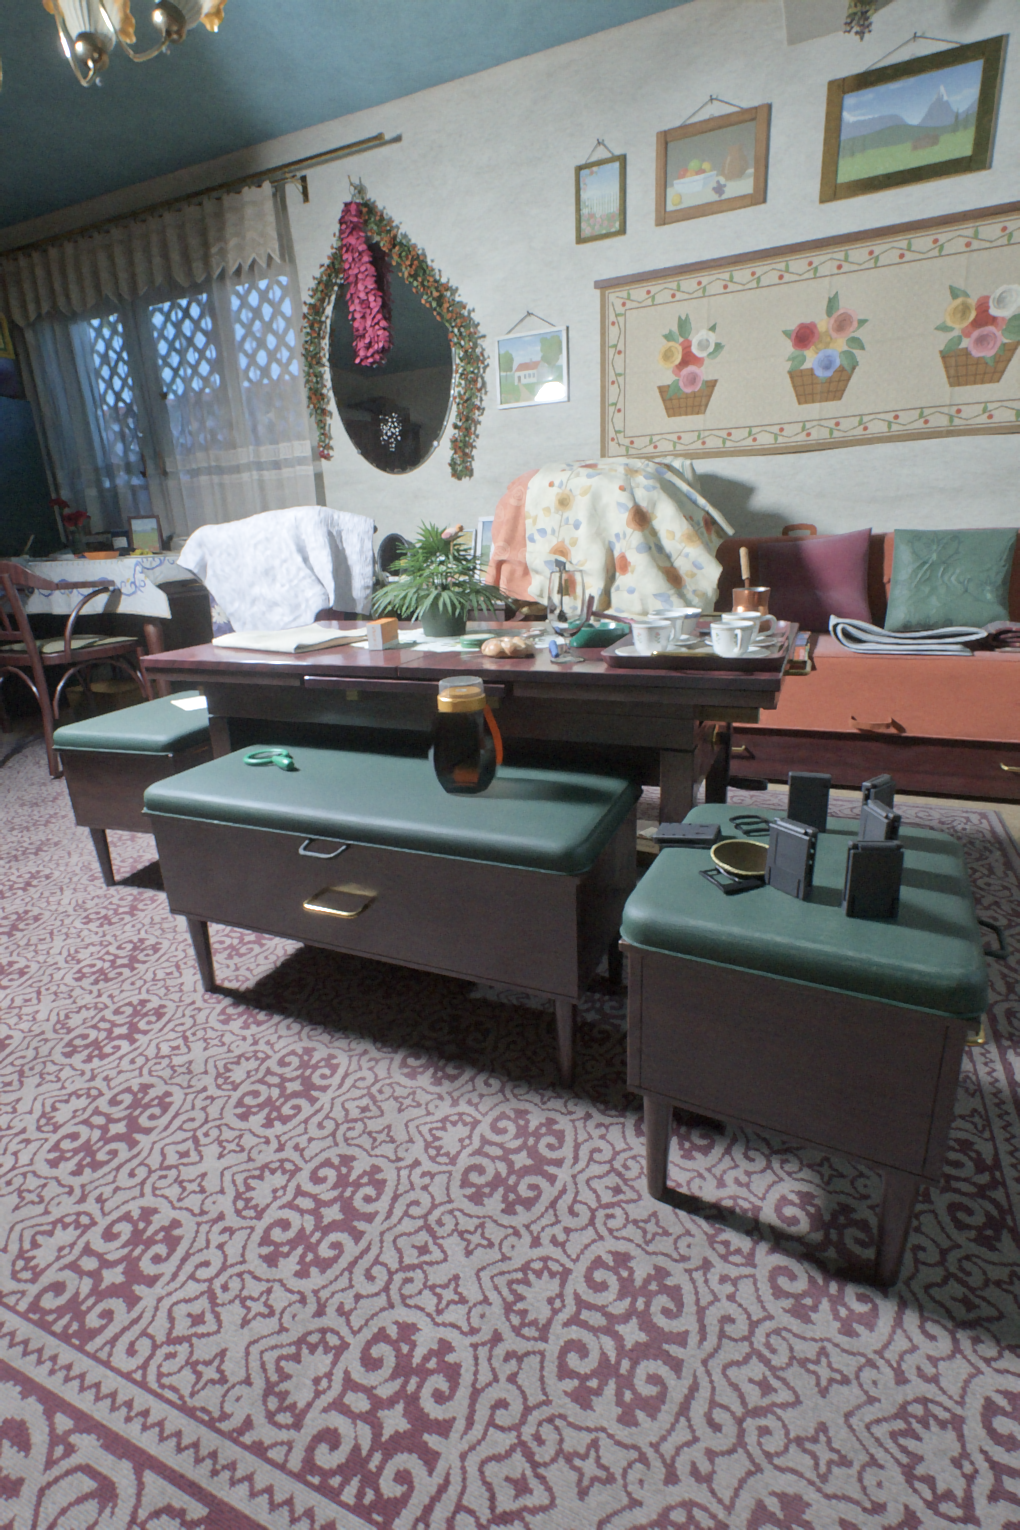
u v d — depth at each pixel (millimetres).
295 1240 863
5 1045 1233
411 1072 1125
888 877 698
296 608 2340
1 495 3599
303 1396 704
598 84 2460
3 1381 729
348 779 1196
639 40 2379
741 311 2483
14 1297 812
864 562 2378
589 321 2691
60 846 2068
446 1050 1170
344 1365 729
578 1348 734
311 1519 615
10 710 3724
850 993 667
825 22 2133
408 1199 909
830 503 2554
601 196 2548
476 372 2913
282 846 1135
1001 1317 744
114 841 2085
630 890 1241
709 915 737
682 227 2486
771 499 2625
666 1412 678
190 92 2597
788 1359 716
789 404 2501
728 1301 772
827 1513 603
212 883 1229
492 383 2901
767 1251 823
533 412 2871
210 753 1691
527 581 2400
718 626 1055
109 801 1681
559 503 2248
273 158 2985
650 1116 852
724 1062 768
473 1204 898
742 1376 703
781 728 2181
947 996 629
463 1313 772
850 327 2375
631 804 1142
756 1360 716
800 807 908
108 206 3361
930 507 2440
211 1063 1166
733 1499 615
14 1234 887
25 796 2517
